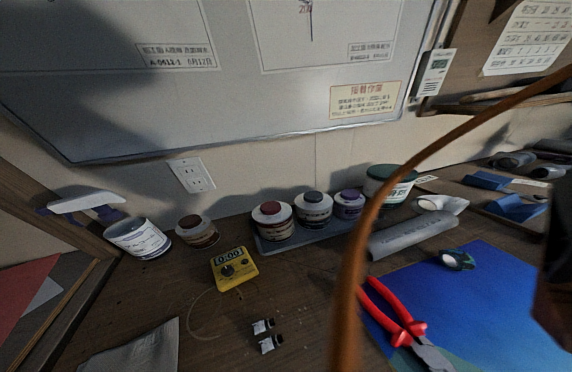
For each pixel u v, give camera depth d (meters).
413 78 0.416
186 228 0.388
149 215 0.456
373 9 0.310
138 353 0.252
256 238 0.423
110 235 0.362
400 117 0.479
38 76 0.246
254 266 0.350
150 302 0.321
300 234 0.441
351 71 0.367
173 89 0.299
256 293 0.320
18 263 0.432
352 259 0.052
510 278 0.305
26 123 0.273
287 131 0.411
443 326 0.253
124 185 0.387
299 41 0.308
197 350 0.252
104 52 0.249
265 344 0.245
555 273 0.118
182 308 0.307
